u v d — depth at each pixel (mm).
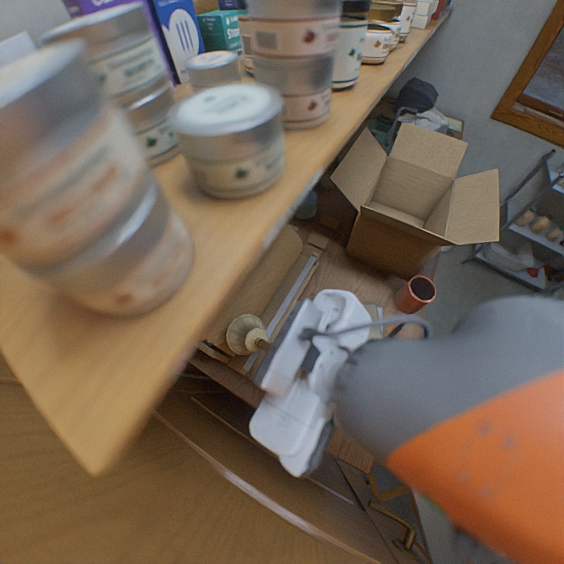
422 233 468
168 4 222
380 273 723
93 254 83
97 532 137
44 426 199
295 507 359
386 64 320
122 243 87
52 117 50
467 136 1294
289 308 661
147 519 180
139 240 94
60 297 136
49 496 137
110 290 99
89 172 66
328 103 209
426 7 440
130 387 109
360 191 591
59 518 127
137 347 120
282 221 172
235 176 150
